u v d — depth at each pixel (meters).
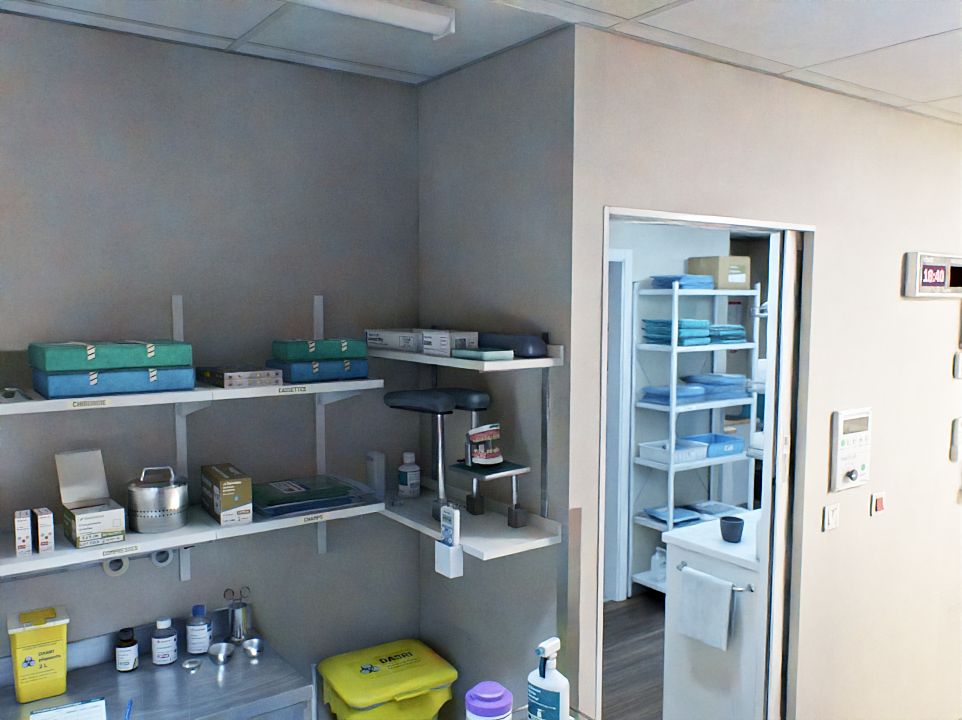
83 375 1.729
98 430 1.993
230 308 2.162
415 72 2.299
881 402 2.802
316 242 2.291
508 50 2.081
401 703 2.169
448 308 2.370
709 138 2.181
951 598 3.226
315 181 2.276
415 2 1.725
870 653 2.883
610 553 4.870
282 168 2.217
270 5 1.774
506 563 2.199
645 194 2.054
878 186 2.690
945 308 3.022
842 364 2.641
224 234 2.138
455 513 1.918
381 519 2.480
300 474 2.313
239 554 2.225
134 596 2.071
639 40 1.997
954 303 3.061
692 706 3.087
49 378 1.690
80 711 1.787
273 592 2.292
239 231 2.161
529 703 1.884
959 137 2.990
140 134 2.000
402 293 2.465
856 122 2.587
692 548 3.040
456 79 2.280
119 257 1.992
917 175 2.833
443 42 2.026
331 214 2.311
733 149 2.242
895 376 2.845
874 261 2.710
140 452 2.054
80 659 1.993
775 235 2.601
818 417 2.583
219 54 2.097
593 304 1.977
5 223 1.847
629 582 4.872
